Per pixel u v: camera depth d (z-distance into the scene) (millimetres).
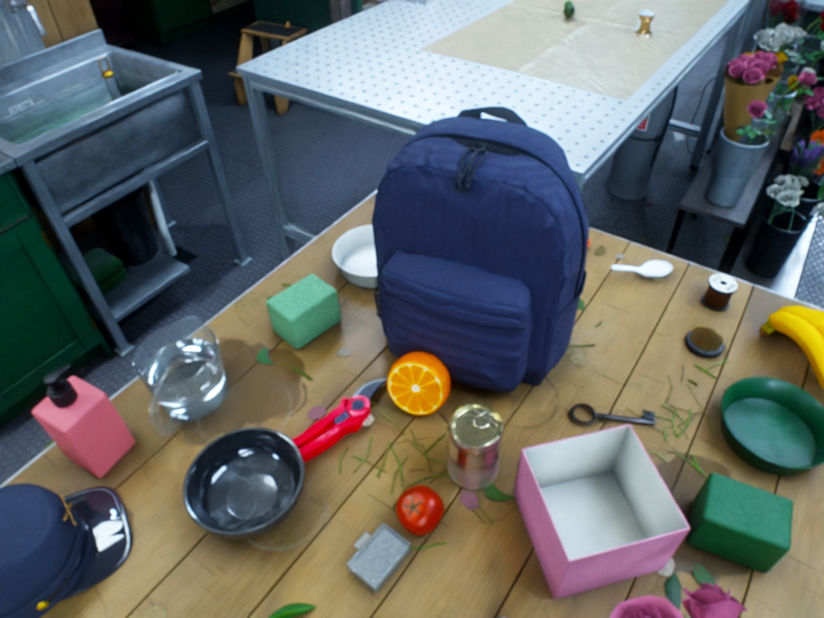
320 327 1072
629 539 787
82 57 2241
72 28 2220
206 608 740
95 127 1841
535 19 2306
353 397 953
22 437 2017
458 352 915
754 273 2339
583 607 729
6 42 2043
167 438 931
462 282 846
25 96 2065
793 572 747
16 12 1905
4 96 2008
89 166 1932
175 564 783
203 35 4941
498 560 777
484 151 780
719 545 749
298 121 3688
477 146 791
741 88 1904
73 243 1947
